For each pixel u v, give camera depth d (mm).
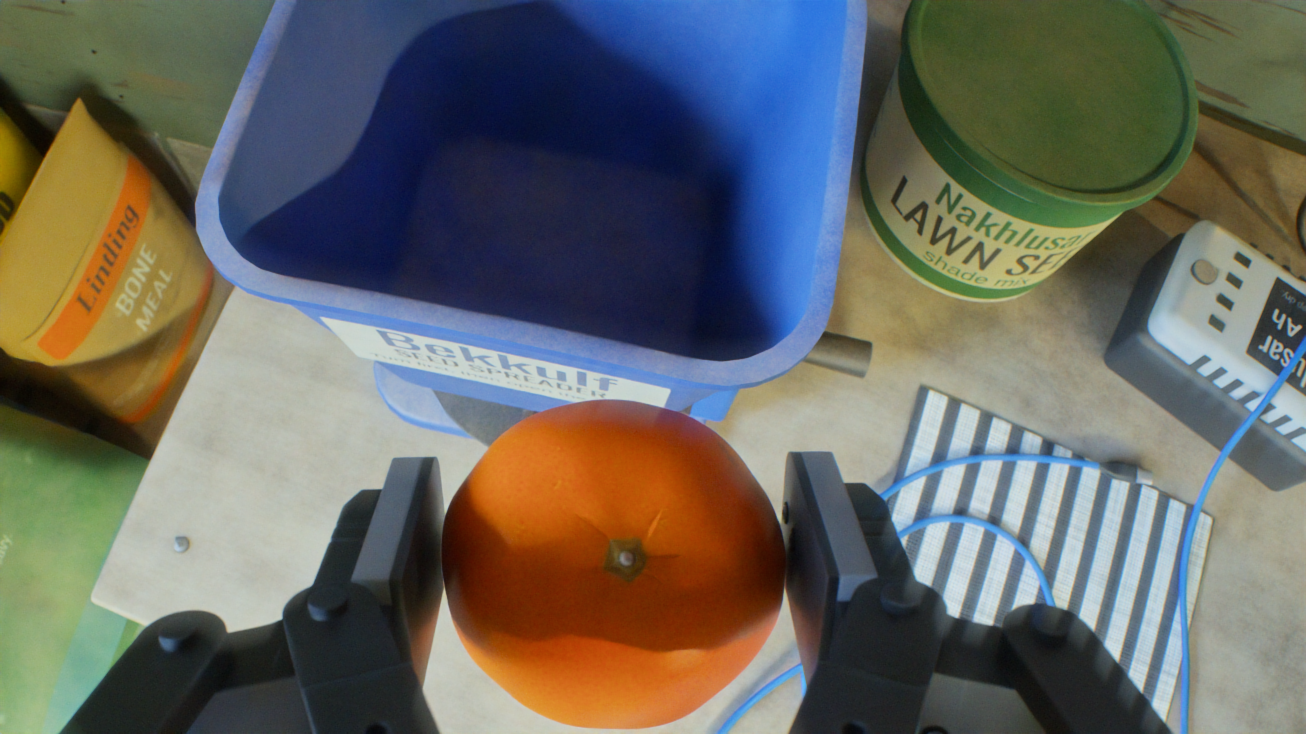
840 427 490
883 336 496
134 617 497
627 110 391
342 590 136
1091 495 474
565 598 152
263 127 302
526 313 415
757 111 360
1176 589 463
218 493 504
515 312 415
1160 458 476
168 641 130
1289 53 465
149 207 1110
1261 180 498
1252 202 496
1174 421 479
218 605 495
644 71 369
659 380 295
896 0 530
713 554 151
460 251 422
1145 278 473
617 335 411
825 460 158
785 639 475
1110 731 104
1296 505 466
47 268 1021
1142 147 376
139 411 1261
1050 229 405
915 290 499
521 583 152
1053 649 116
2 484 962
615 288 415
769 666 473
